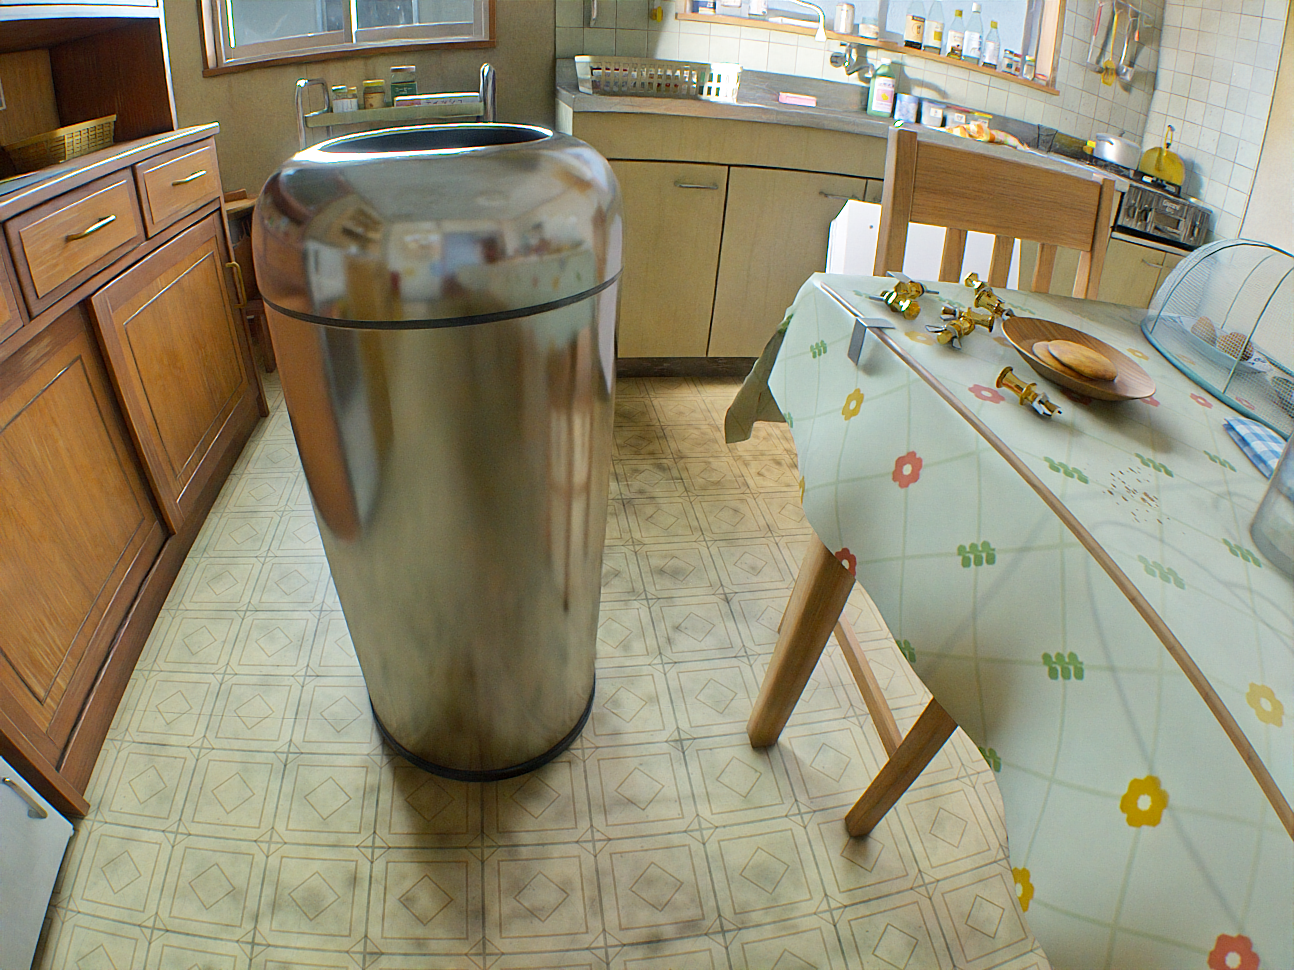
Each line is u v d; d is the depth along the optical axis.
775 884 0.737
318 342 0.502
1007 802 0.294
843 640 0.866
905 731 0.920
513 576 0.650
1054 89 1.748
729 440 0.739
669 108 1.388
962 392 0.384
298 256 0.463
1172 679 0.202
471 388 0.514
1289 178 1.194
